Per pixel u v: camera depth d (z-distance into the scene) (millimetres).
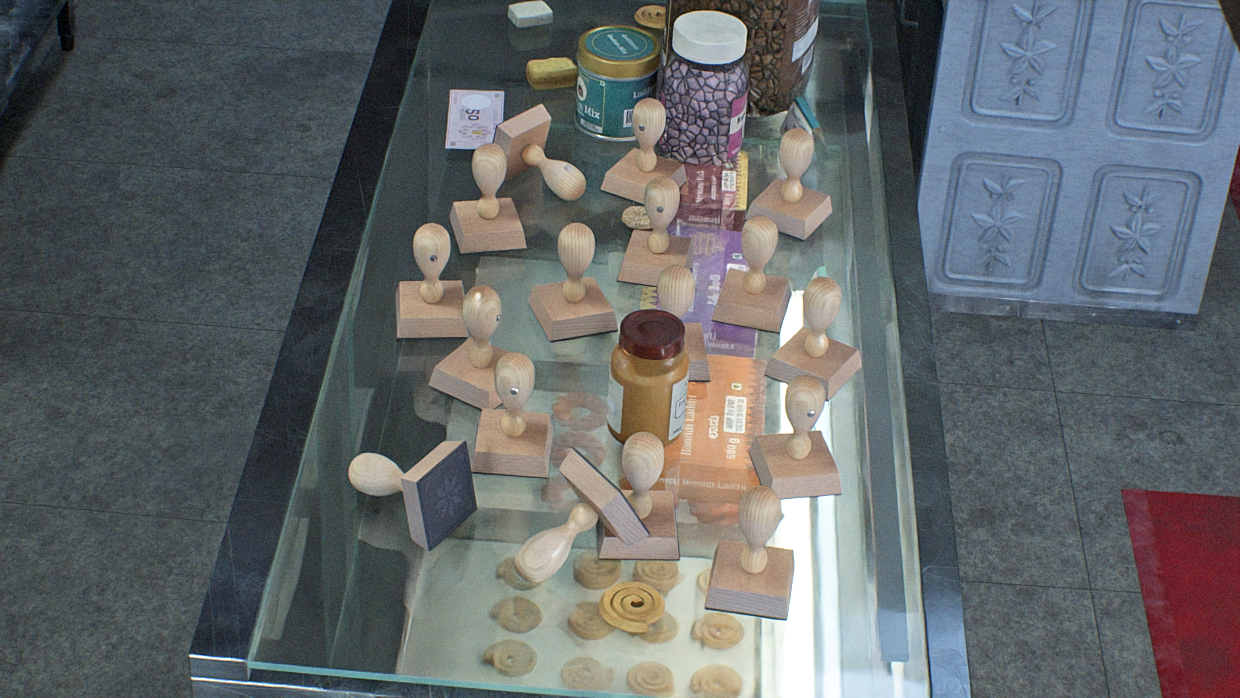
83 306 4294
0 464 3867
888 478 1975
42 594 3592
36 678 3427
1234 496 4015
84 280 4370
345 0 5476
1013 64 4136
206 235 4536
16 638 3499
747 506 1734
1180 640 3673
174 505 3809
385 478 1838
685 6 2409
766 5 2372
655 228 2154
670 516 1835
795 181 2253
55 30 5263
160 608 3587
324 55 5225
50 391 4057
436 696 1707
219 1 5436
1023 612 3719
